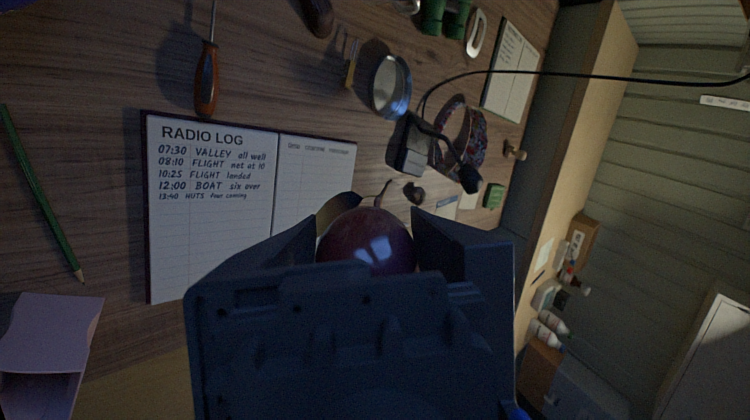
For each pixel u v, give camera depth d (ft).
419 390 0.221
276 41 1.150
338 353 0.226
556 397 4.155
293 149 1.291
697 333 2.931
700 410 2.910
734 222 3.021
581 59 2.729
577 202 3.837
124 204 0.984
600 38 2.561
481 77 2.212
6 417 0.698
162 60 0.941
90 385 1.822
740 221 2.968
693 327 3.197
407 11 1.348
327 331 0.220
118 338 1.090
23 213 0.828
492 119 2.523
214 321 0.256
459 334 0.220
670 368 3.461
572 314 4.423
